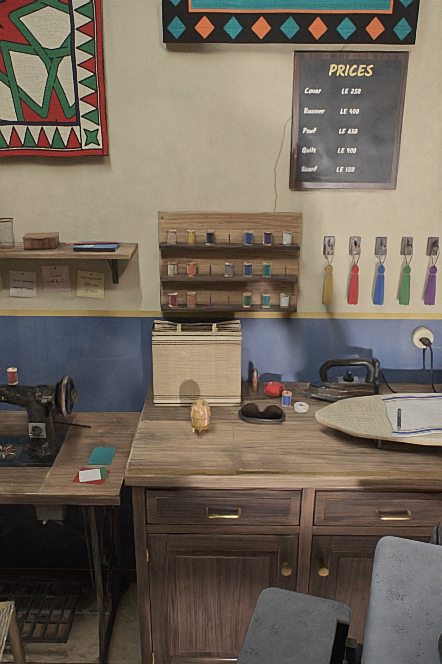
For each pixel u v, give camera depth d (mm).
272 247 1999
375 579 603
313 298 2129
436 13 1819
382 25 1788
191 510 1733
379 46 1851
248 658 554
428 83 1886
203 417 1838
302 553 1786
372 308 2139
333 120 1911
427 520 1737
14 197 2020
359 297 2125
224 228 2030
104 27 1842
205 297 2113
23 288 2122
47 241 1955
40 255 1928
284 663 549
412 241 2044
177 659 1933
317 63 1855
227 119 1929
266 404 2069
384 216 2028
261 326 2166
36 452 1926
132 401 2273
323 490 1717
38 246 1959
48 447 1938
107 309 2150
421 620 549
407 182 1989
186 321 2162
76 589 2450
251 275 2050
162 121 1933
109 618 2186
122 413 2194
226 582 1829
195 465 1725
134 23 1837
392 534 1762
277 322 2160
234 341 1972
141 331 2177
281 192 2005
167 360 1986
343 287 2114
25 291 2125
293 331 2171
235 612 1869
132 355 2209
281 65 1873
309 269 2093
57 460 1909
